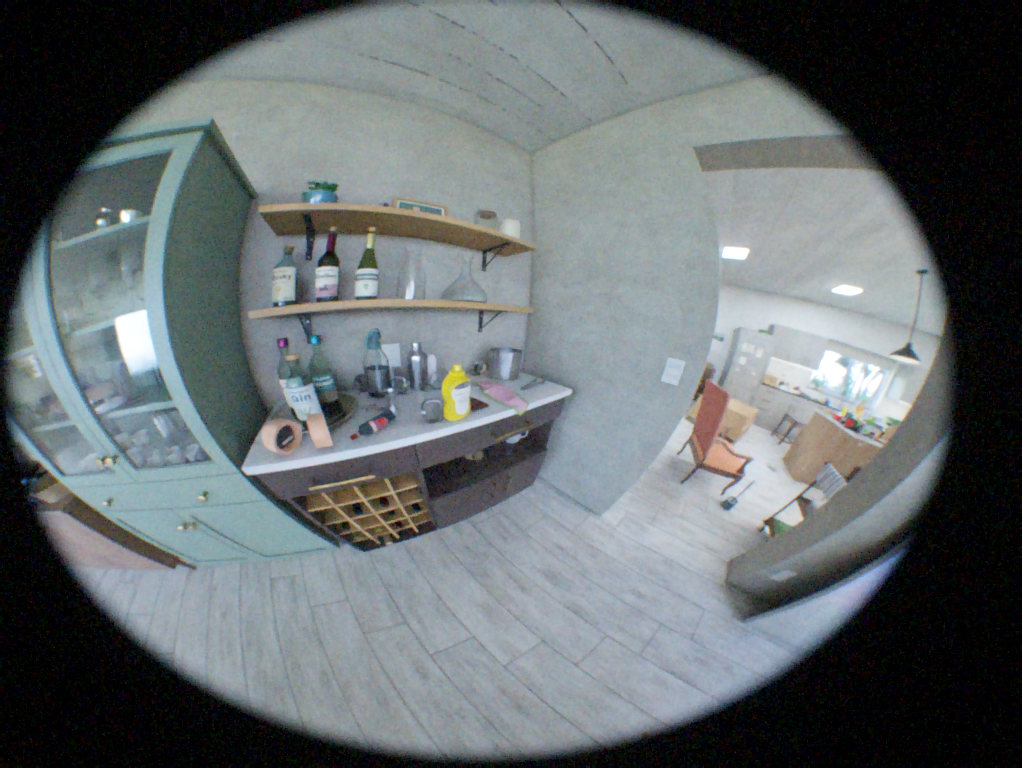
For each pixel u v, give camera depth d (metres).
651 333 0.629
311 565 0.398
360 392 0.724
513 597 0.407
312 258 0.469
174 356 0.127
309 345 0.594
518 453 0.967
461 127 0.349
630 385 0.748
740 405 1.409
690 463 1.176
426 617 0.277
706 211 0.238
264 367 0.504
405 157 0.388
